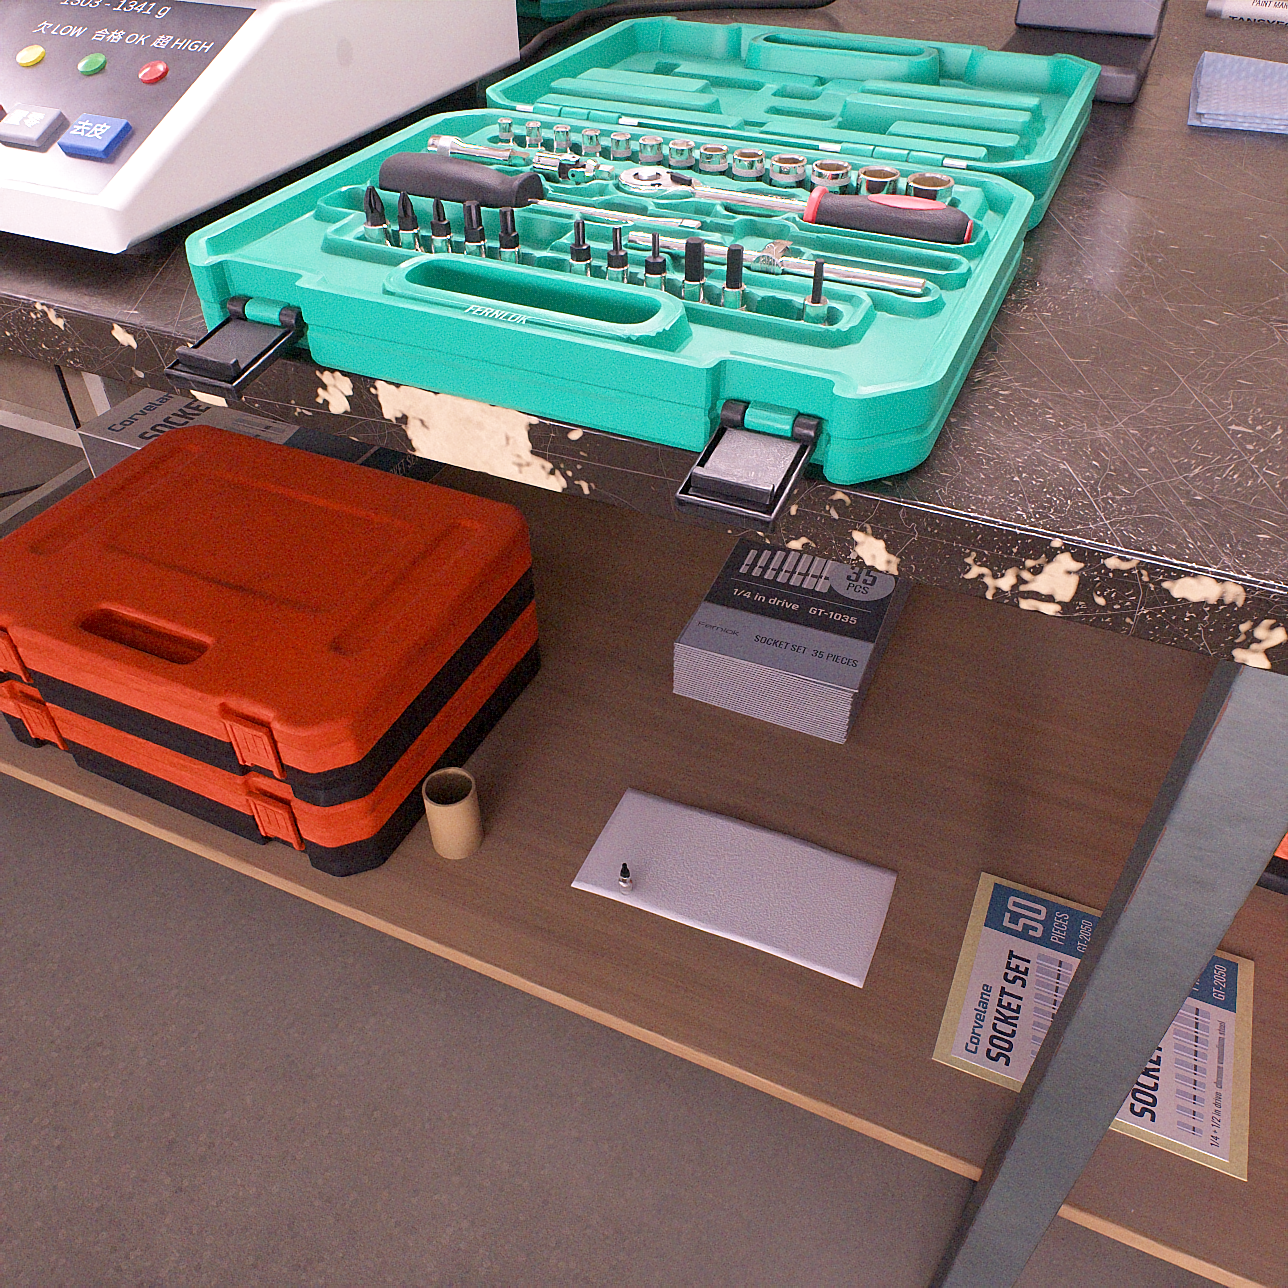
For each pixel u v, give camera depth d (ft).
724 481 1.038
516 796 3.291
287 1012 3.544
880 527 1.127
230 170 1.611
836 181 1.509
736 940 2.902
